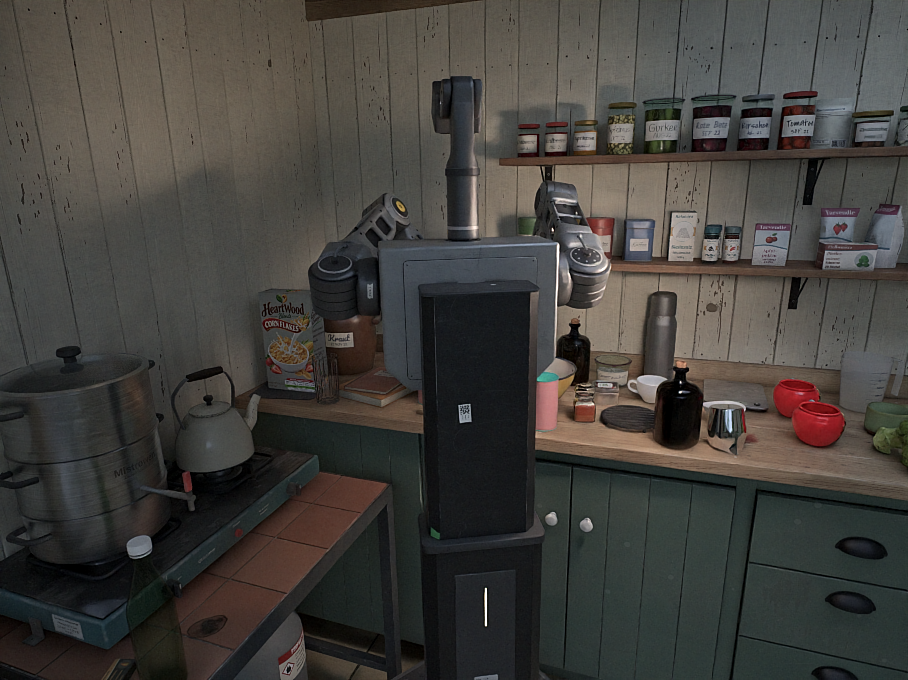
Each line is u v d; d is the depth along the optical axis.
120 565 1.138
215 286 1.750
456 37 1.924
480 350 0.979
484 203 2.038
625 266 1.739
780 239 1.636
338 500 1.534
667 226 1.858
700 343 1.918
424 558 1.079
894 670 1.409
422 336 0.979
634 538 1.548
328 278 1.085
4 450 1.096
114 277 1.428
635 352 1.997
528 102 1.901
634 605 1.600
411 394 1.853
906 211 1.638
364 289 1.099
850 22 1.571
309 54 2.099
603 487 1.539
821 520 1.374
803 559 1.412
